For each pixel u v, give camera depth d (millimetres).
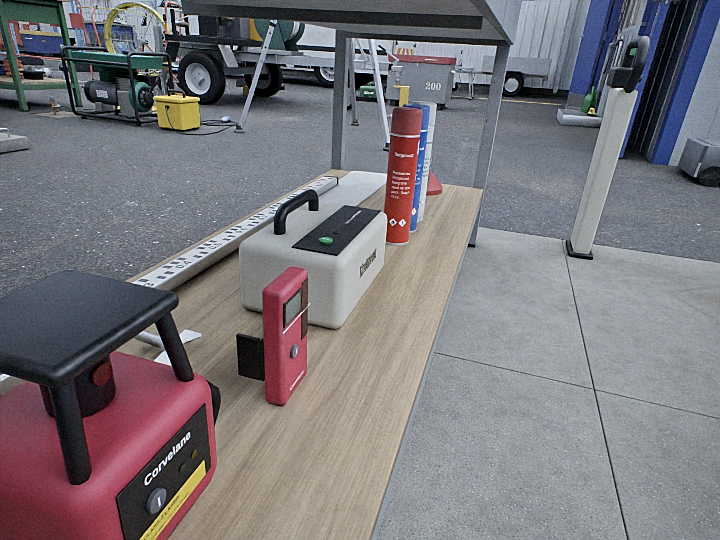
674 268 1629
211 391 456
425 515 695
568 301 1354
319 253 698
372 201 1397
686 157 3043
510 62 9084
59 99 4707
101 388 359
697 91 3201
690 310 1348
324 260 688
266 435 530
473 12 640
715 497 761
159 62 3708
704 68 3144
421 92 6126
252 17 809
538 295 1377
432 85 6052
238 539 418
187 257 887
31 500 309
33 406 366
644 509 731
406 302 835
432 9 633
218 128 3754
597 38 6819
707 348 1168
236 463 492
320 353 678
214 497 455
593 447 841
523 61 9011
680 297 1422
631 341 1175
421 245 1093
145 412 366
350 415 566
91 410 358
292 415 561
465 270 1510
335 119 1678
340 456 509
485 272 1505
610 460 818
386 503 510
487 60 9191
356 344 705
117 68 3765
